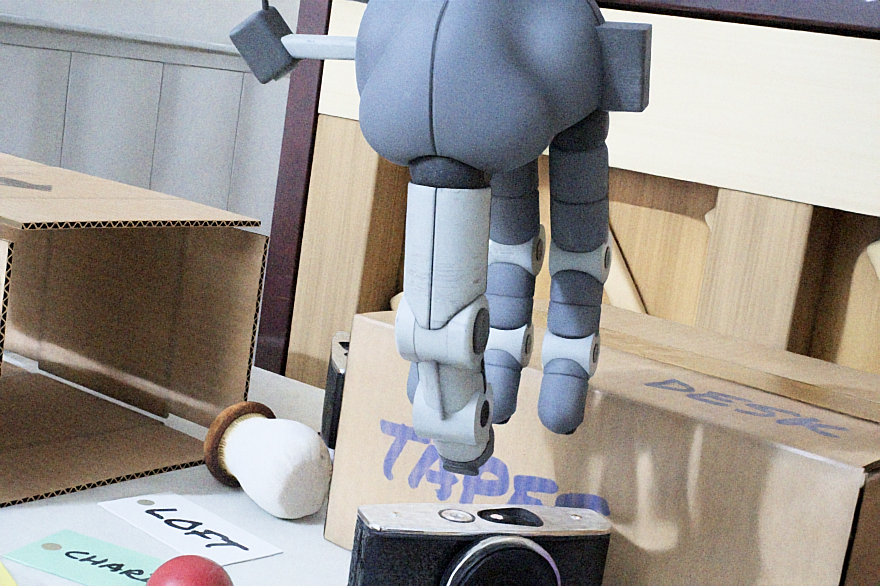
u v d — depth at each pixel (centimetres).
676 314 102.0
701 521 60.5
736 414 62.3
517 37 46.8
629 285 102.7
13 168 92.0
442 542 56.6
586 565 59.6
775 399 67.0
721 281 93.8
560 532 58.5
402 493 71.4
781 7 90.0
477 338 48.7
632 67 48.1
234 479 81.6
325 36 52.4
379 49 49.0
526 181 55.3
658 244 102.6
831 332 95.1
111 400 96.9
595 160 53.7
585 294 56.2
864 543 57.4
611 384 64.8
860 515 56.2
